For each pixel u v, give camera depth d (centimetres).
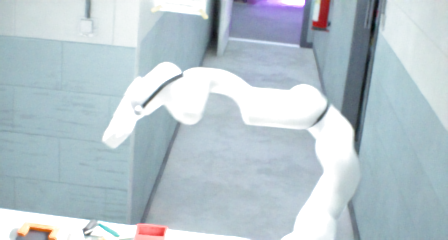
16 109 325.8
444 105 253.9
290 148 538.4
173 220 411.8
